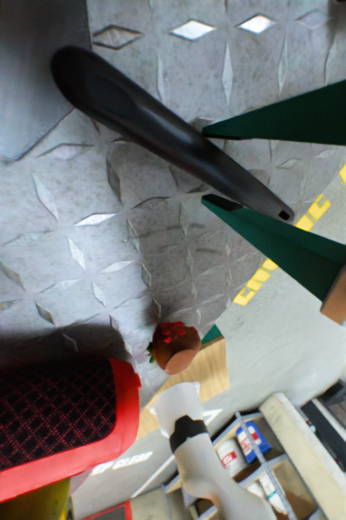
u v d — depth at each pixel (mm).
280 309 1515
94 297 174
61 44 86
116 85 90
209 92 128
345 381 4227
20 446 129
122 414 161
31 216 126
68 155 117
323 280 94
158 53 109
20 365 181
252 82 134
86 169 124
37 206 124
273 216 173
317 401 3898
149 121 99
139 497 2734
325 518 1952
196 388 731
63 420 144
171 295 207
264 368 2031
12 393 143
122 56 105
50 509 213
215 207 144
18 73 88
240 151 156
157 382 286
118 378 176
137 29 102
